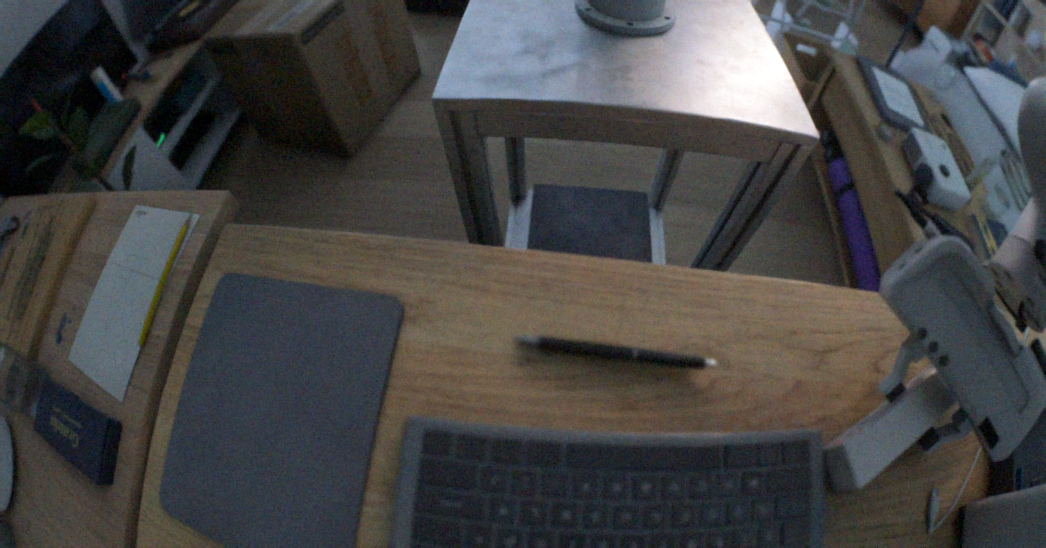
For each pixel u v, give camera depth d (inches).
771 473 9.11
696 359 10.66
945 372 7.88
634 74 15.39
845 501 8.94
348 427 10.54
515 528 8.97
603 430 10.51
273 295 12.40
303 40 37.58
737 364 11.08
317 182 52.68
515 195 42.36
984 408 6.96
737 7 18.51
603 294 12.22
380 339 11.66
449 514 9.12
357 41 45.74
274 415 10.66
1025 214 6.17
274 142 57.19
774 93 15.05
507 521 9.04
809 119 14.38
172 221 14.31
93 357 11.53
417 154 53.79
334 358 11.43
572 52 16.12
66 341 11.89
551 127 16.01
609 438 9.90
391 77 55.49
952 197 26.05
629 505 9.08
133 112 35.22
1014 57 41.07
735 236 20.88
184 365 11.49
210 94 52.28
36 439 9.62
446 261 12.88
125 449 10.00
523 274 12.59
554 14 17.65
